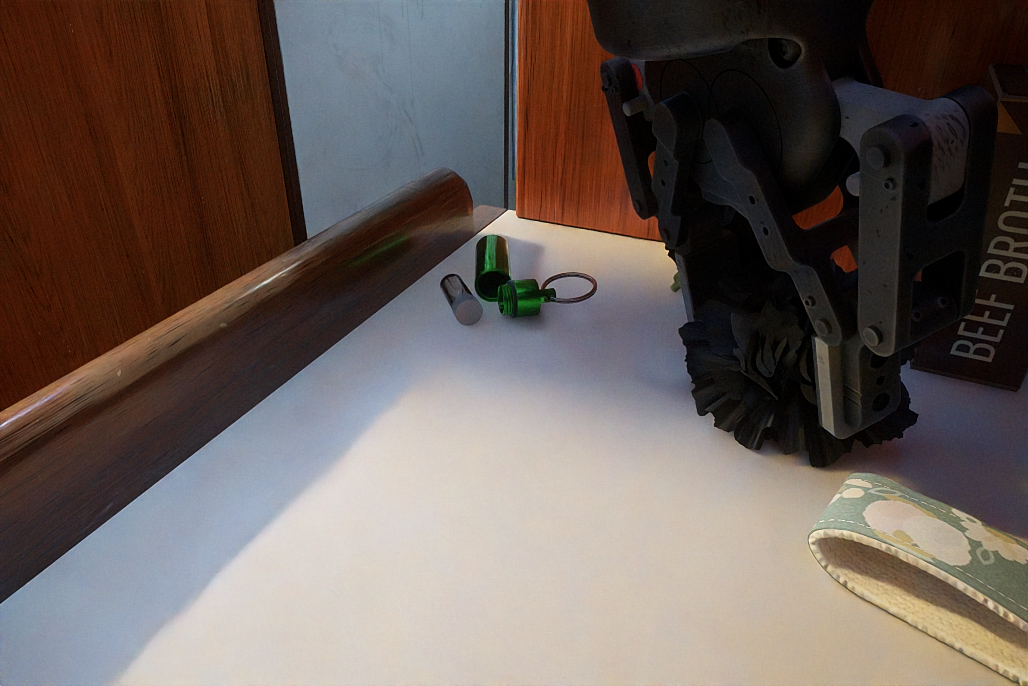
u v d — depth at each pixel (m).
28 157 0.942
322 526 0.215
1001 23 0.296
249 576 0.199
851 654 0.180
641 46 0.178
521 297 0.315
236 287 0.259
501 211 0.438
